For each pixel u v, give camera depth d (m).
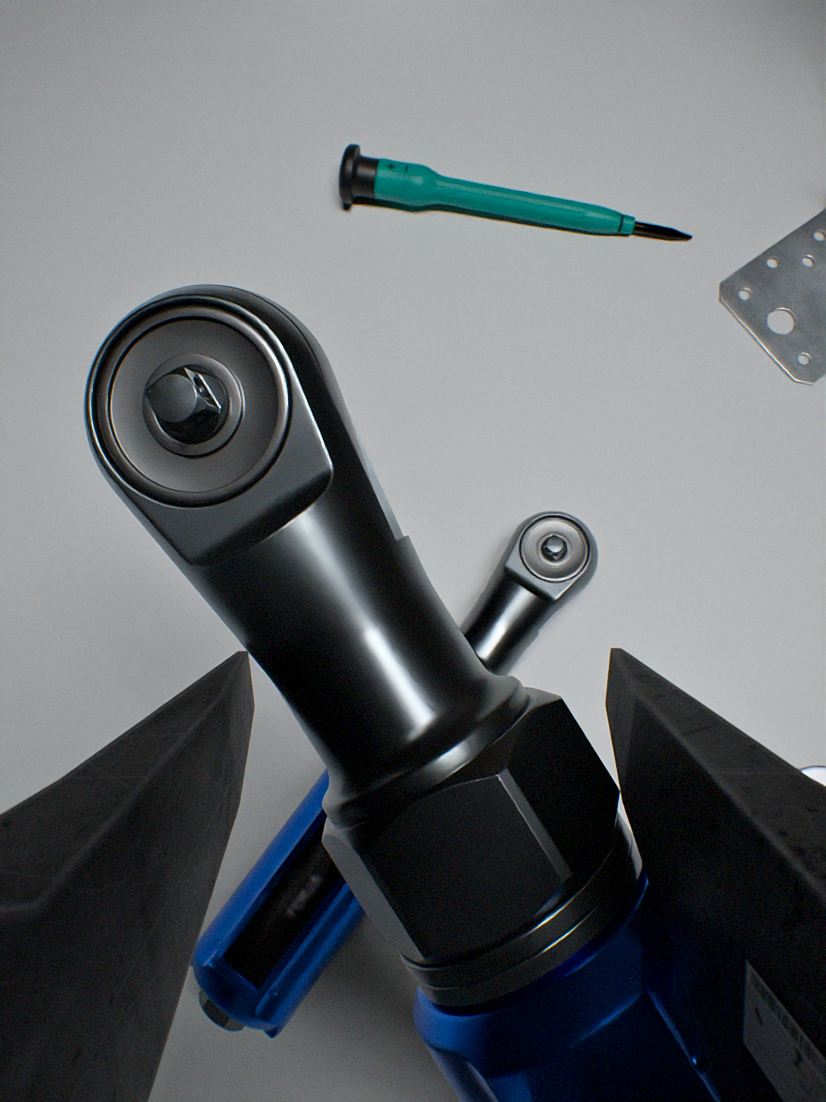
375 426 0.369
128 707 0.348
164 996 0.096
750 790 0.086
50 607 0.359
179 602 0.357
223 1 0.423
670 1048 0.097
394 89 0.406
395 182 0.375
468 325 0.377
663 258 0.378
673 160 0.389
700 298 0.373
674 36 0.403
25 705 0.351
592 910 0.103
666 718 0.101
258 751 0.341
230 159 0.402
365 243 0.388
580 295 0.377
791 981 0.076
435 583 0.352
